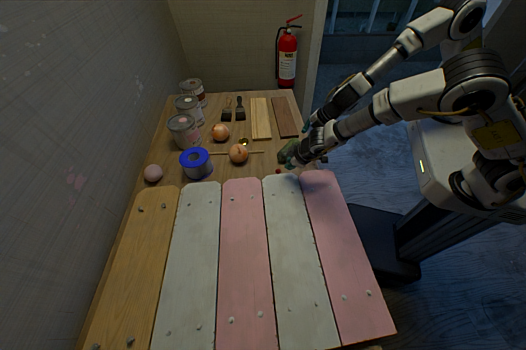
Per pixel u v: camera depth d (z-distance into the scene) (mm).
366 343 493
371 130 2282
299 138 958
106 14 698
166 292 513
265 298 514
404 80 378
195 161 736
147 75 936
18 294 376
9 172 382
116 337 455
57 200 466
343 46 3155
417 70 3329
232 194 706
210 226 629
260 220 648
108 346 445
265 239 610
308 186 740
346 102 575
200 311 491
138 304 495
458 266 1381
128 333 460
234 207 674
